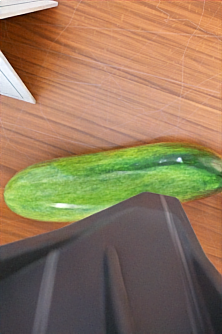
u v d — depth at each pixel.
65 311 0.057
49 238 0.066
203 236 0.162
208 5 0.140
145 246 0.077
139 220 0.085
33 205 0.134
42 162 0.142
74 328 0.055
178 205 0.097
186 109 0.150
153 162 0.130
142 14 0.143
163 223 0.087
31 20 0.147
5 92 0.149
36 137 0.158
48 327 0.054
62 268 0.065
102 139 0.156
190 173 0.128
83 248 0.072
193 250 0.078
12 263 0.059
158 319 0.061
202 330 0.061
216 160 0.131
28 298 0.058
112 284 0.059
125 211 0.087
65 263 0.067
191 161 0.129
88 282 0.064
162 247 0.079
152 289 0.067
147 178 0.128
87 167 0.133
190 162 0.128
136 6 0.142
